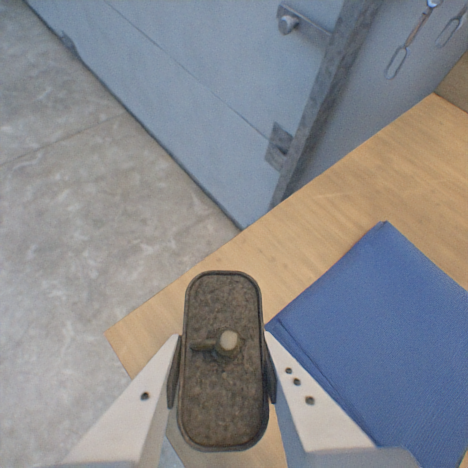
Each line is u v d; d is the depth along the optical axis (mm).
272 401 100
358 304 249
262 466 193
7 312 1051
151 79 1149
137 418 77
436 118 407
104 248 1212
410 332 240
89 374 976
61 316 1061
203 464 191
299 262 273
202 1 682
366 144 366
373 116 567
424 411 213
